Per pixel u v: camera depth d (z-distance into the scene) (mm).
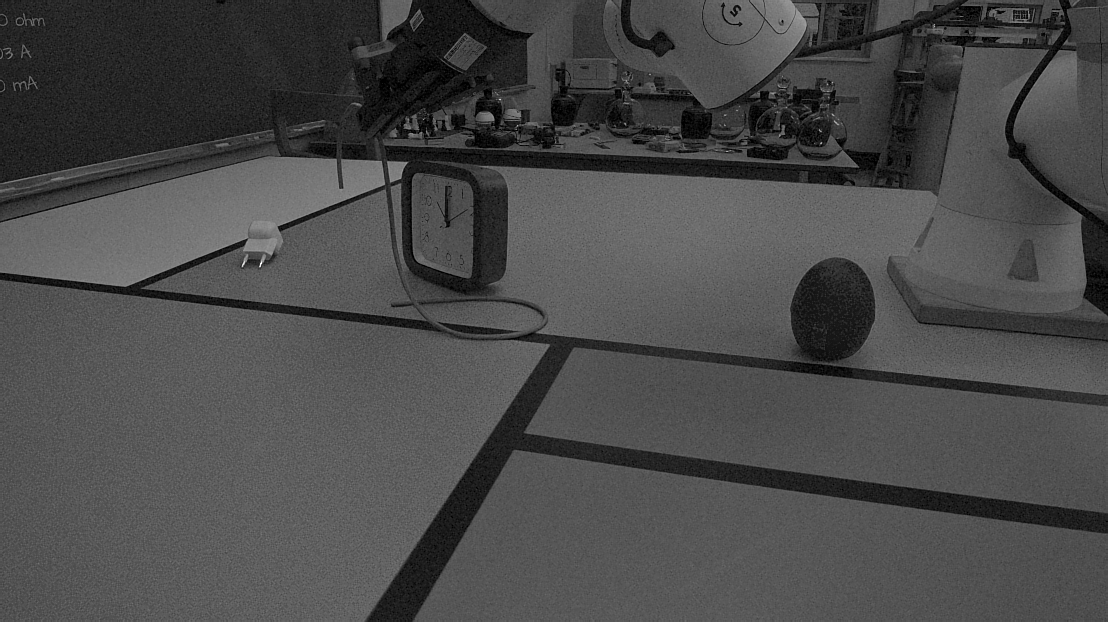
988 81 549
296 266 728
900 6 5919
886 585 299
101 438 406
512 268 725
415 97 531
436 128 2737
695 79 418
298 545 322
